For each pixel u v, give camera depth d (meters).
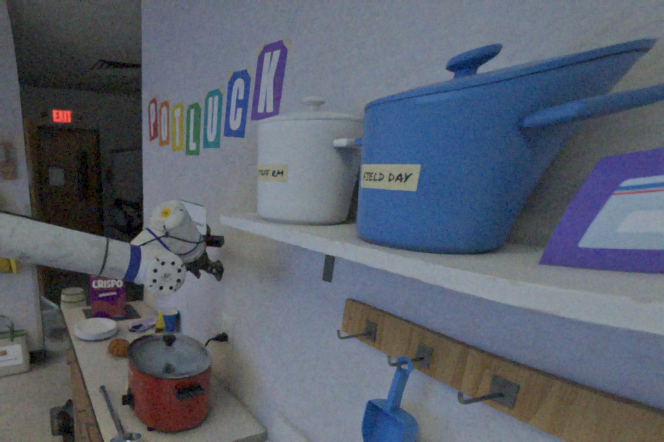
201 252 1.091
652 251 0.365
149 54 1.705
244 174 1.090
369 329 0.719
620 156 0.372
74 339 1.646
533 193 0.503
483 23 0.550
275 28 0.911
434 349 0.609
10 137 2.766
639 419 0.463
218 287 1.302
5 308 3.085
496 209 0.426
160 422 1.058
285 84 0.896
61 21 2.821
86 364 1.441
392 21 0.650
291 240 0.605
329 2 0.762
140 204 4.714
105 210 5.878
